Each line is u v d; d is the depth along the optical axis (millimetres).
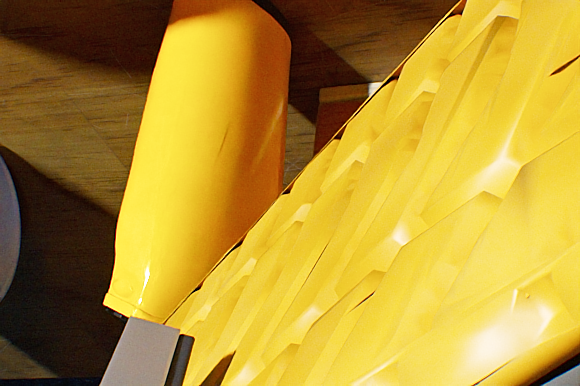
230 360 172
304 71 485
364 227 155
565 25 138
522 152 126
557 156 115
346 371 120
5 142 551
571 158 112
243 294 198
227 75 423
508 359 102
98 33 479
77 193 581
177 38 431
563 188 109
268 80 438
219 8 434
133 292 389
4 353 747
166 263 389
